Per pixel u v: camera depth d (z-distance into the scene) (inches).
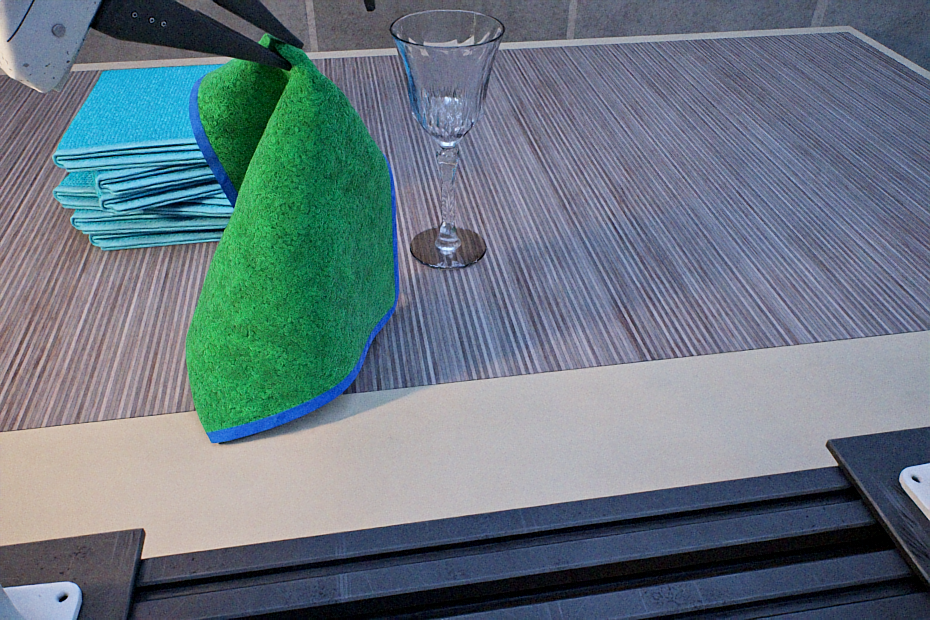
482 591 14.77
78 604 13.69
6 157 31.32
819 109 35.76
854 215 28.18
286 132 17.30
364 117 34.67
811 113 35.39
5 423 19.66
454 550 15.33
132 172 24.08
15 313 23.24
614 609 14.06
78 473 18.45
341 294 19.24
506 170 30.75
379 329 22.13
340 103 17.67
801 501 16.36
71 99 36.02
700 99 36.58
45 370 21.25
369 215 19.89
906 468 16.23
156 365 21.45
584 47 42.17
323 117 17.38
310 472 18.52
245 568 14.68
